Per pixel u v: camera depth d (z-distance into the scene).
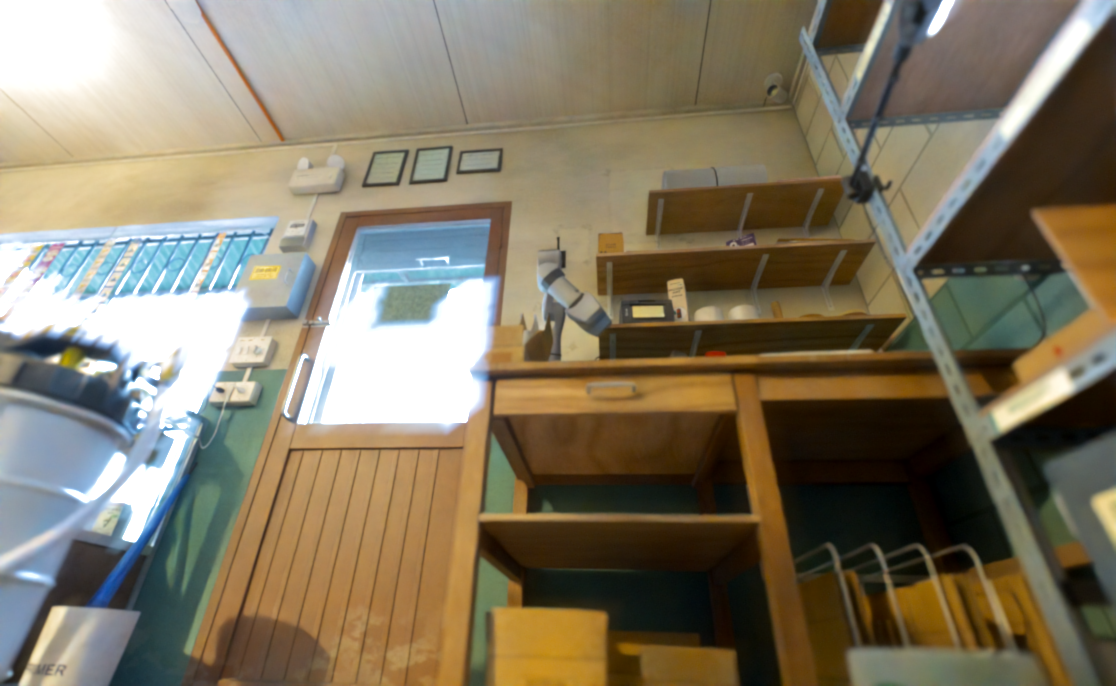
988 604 1.038
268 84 2.626
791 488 1.617
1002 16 1.033
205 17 2.337
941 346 0.881
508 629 0.952
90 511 0.813
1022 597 0.952
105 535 1.561
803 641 0.848
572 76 2.538
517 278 2.198
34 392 0.803
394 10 2.303
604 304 2.074
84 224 2.738
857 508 1.564
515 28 2.352
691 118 2.627
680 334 1.743
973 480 1.399
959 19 1.041
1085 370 0.620
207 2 2.299
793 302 1.977
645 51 2.423
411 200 2.540
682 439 1.268
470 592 0.946
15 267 2.496
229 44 2.457
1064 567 1.038
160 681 1.532
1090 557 0.650
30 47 2.500
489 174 2.577
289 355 2.120
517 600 1.479
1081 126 0.735
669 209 2.108
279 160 2.841
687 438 1.261
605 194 2.407
